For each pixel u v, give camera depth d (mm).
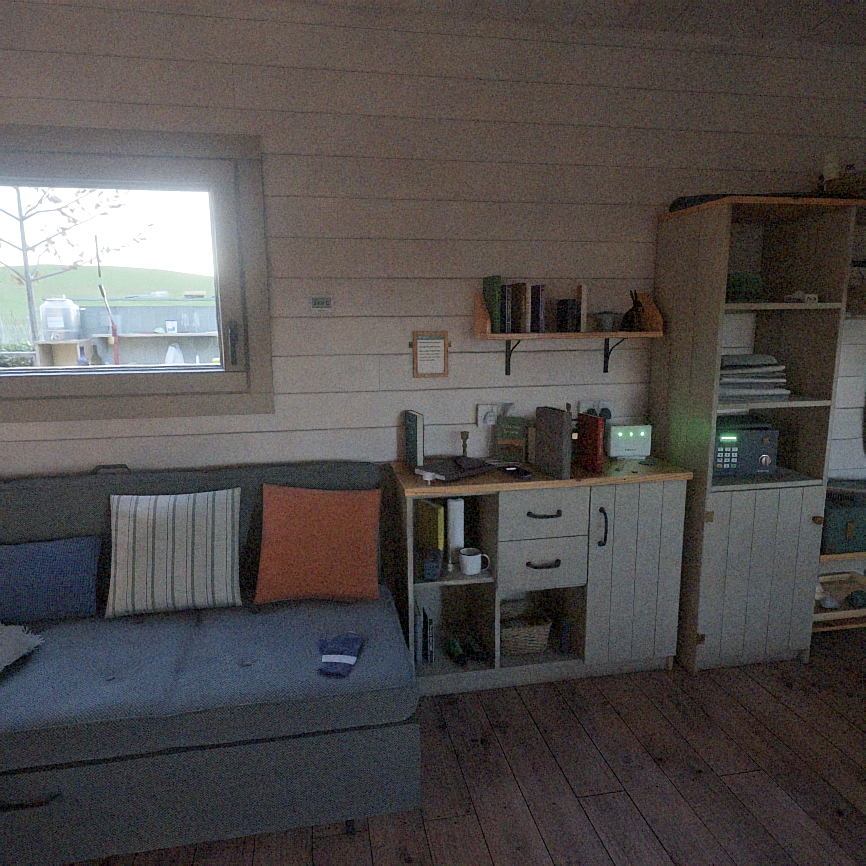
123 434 2362
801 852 1677
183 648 1863
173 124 2215
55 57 2117
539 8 2301
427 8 2277
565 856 1669
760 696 2354
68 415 2298
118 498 2128
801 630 2535
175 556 2062
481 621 2550
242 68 2225
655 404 2669
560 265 2558
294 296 2388
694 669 2476
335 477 2307
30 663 1773
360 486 2328
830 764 2001
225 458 2445
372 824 1777
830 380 2379
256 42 2219
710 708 2284
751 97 2583
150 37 2157
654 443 2690
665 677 2479
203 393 2378
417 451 2430
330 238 2382
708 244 2277
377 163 2361
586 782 1929
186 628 1968
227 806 1642
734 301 2368
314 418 2481
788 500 2418
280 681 1682
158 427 2380
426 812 1818
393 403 2528
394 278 2448
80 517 2157
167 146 2207
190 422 2398
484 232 2479
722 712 2261
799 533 2454
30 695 1627
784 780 1933
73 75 2135
